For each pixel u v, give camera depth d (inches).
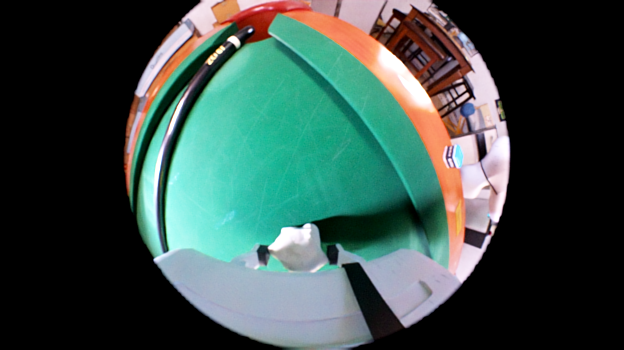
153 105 2.76
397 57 44.41
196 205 4.26
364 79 3.83
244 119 4.95
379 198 5.11
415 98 4.07
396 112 3.80
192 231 3.99
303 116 5.18
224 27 3.74
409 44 31.81
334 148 5.15
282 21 4.00
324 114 5.26
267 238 4.52
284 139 5.02
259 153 4.88
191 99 4.25
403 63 41.31
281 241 3.45
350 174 5.10
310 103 5.27
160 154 3.27
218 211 4.41
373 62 4.04
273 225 4.62
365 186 5.11
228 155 4.74
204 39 3.60
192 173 4.42
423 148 3.77
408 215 5.17
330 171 5.05
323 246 4.69
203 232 4.12
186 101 3.97
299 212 4.78
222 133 4.79
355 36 4.21
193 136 4.60
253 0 15.03
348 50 4.00
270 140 4.97
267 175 4.82
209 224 4.25
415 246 5.03
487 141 9.99
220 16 11.00
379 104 3.78
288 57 5.47
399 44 29.76
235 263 2.09
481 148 16.35
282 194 4.80
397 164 3.72
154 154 3.94
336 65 3.82
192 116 4.67
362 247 4.81
